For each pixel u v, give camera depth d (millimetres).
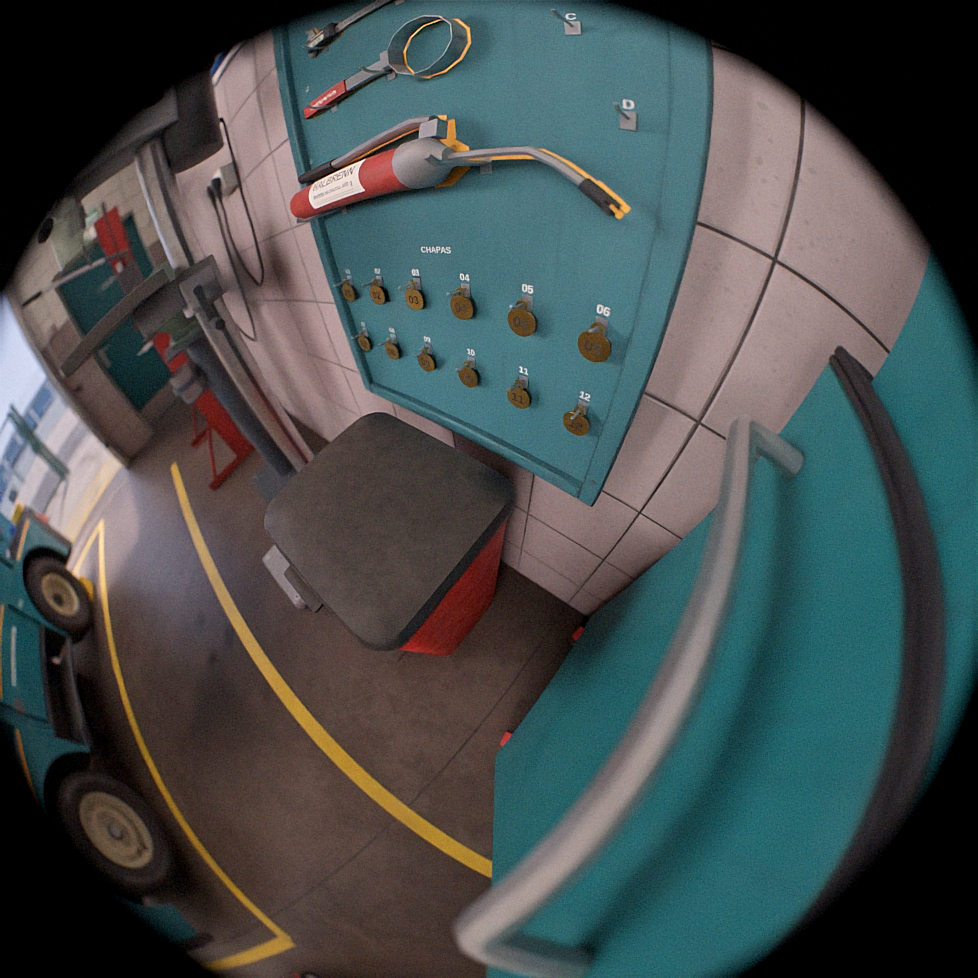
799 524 118
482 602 787
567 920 55
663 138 77
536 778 280
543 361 346
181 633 901
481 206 216
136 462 1613
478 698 817
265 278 581
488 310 332
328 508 457
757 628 120
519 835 185
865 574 53
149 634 880
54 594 560
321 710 794
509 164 162
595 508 521
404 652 831
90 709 489
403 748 740
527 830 184
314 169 203
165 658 831
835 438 96
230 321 434
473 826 603
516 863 143
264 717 763
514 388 380
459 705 809
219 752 661
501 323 337
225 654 872
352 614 376
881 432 53
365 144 159
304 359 842
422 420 678
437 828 599
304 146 181
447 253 289
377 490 468
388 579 394
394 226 285
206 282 307
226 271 678
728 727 94
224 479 1335
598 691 327
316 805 614
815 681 58
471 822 610
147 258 889
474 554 430
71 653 493
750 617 132
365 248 339
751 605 138
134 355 1336
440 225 258
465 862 529
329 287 483
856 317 74
